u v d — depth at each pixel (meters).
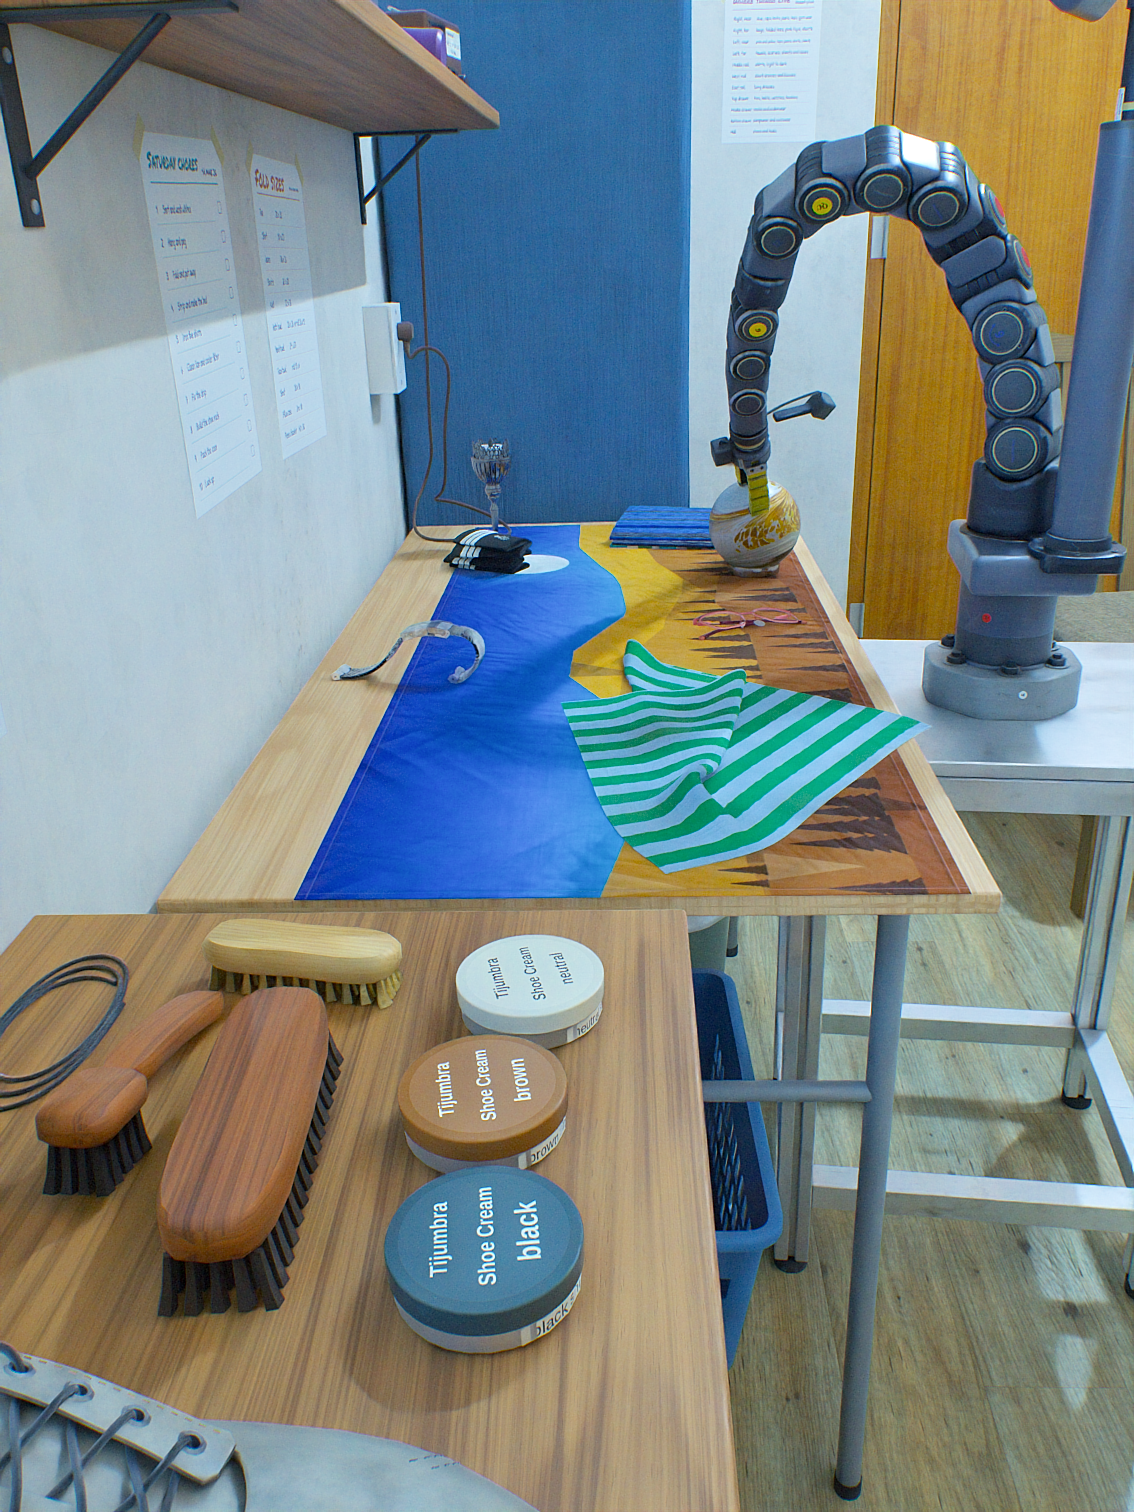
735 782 1.041
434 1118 0.537
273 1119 0.506
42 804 0.778
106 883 0.871
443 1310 0.442
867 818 0.974
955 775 1.221
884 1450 1.288
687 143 1.813
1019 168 2.823
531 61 1.784
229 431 1.153
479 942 0.712
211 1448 0.347
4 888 0.730
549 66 1.785
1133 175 1.056
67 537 0.818
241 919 0.685
